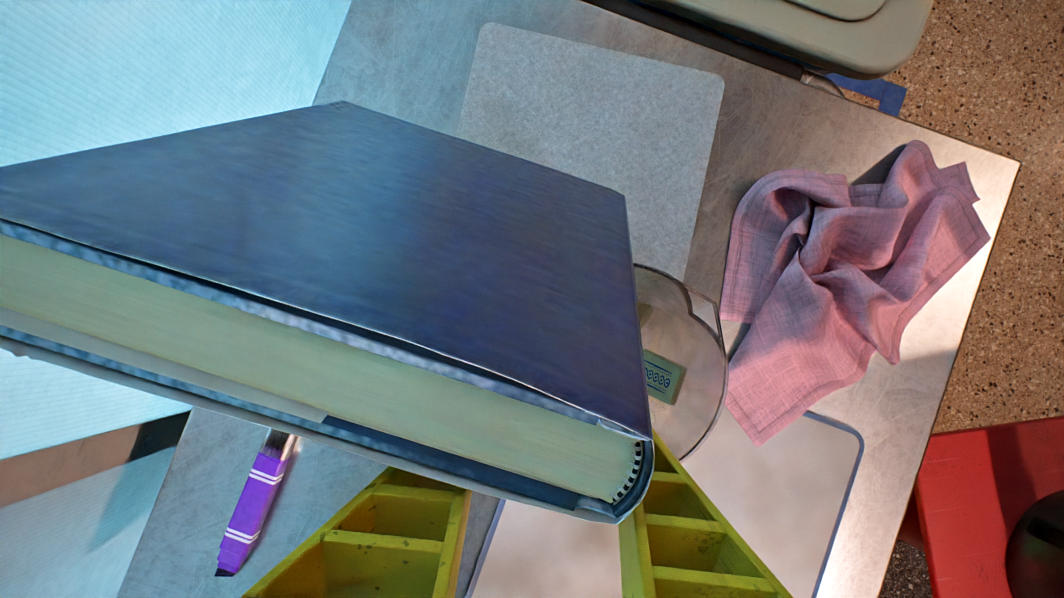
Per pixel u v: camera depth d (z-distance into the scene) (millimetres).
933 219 587
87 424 566
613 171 607
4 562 526
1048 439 682
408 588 132
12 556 533
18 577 552
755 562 131
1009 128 1622
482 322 140
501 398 129
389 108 607
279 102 700
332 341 130
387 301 135
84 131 440
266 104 674
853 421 605
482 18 613
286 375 134
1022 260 1608
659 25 706
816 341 570
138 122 490
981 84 1626
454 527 131
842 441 600
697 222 610
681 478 151
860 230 574
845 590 598
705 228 610
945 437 679
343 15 782
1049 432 682
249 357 134
